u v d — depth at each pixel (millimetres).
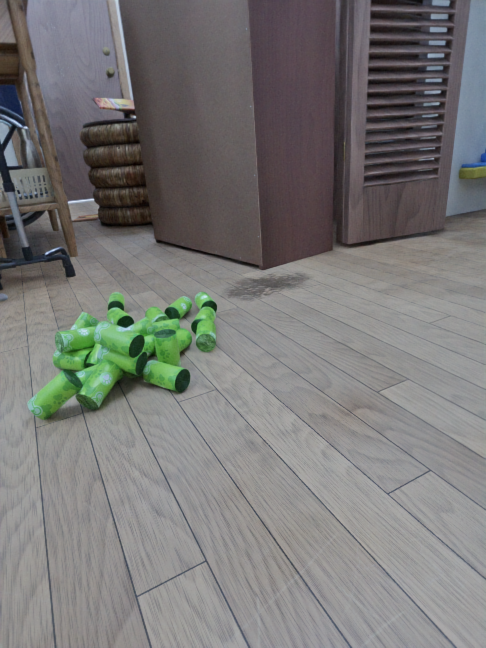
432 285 892
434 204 1302
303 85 1014
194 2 995
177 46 1099
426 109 1189
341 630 275
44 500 401
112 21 3097
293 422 486
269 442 456
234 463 429
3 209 1291
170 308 792
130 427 500
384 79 1105
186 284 1031
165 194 1389
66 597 310
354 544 333
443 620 276
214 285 1007
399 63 1107
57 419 527
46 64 3004
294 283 975
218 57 985
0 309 956
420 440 441
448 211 1618
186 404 537
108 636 282
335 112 1570
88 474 430
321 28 1001
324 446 443
